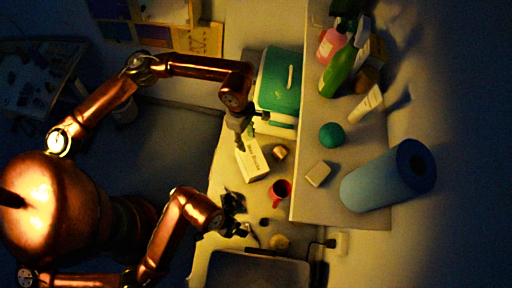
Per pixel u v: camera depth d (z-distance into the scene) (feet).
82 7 3.689
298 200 1.889
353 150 2.148
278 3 3.496
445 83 1.536
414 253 1.530
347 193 1.845
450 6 1.435
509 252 0.735
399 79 2.209
